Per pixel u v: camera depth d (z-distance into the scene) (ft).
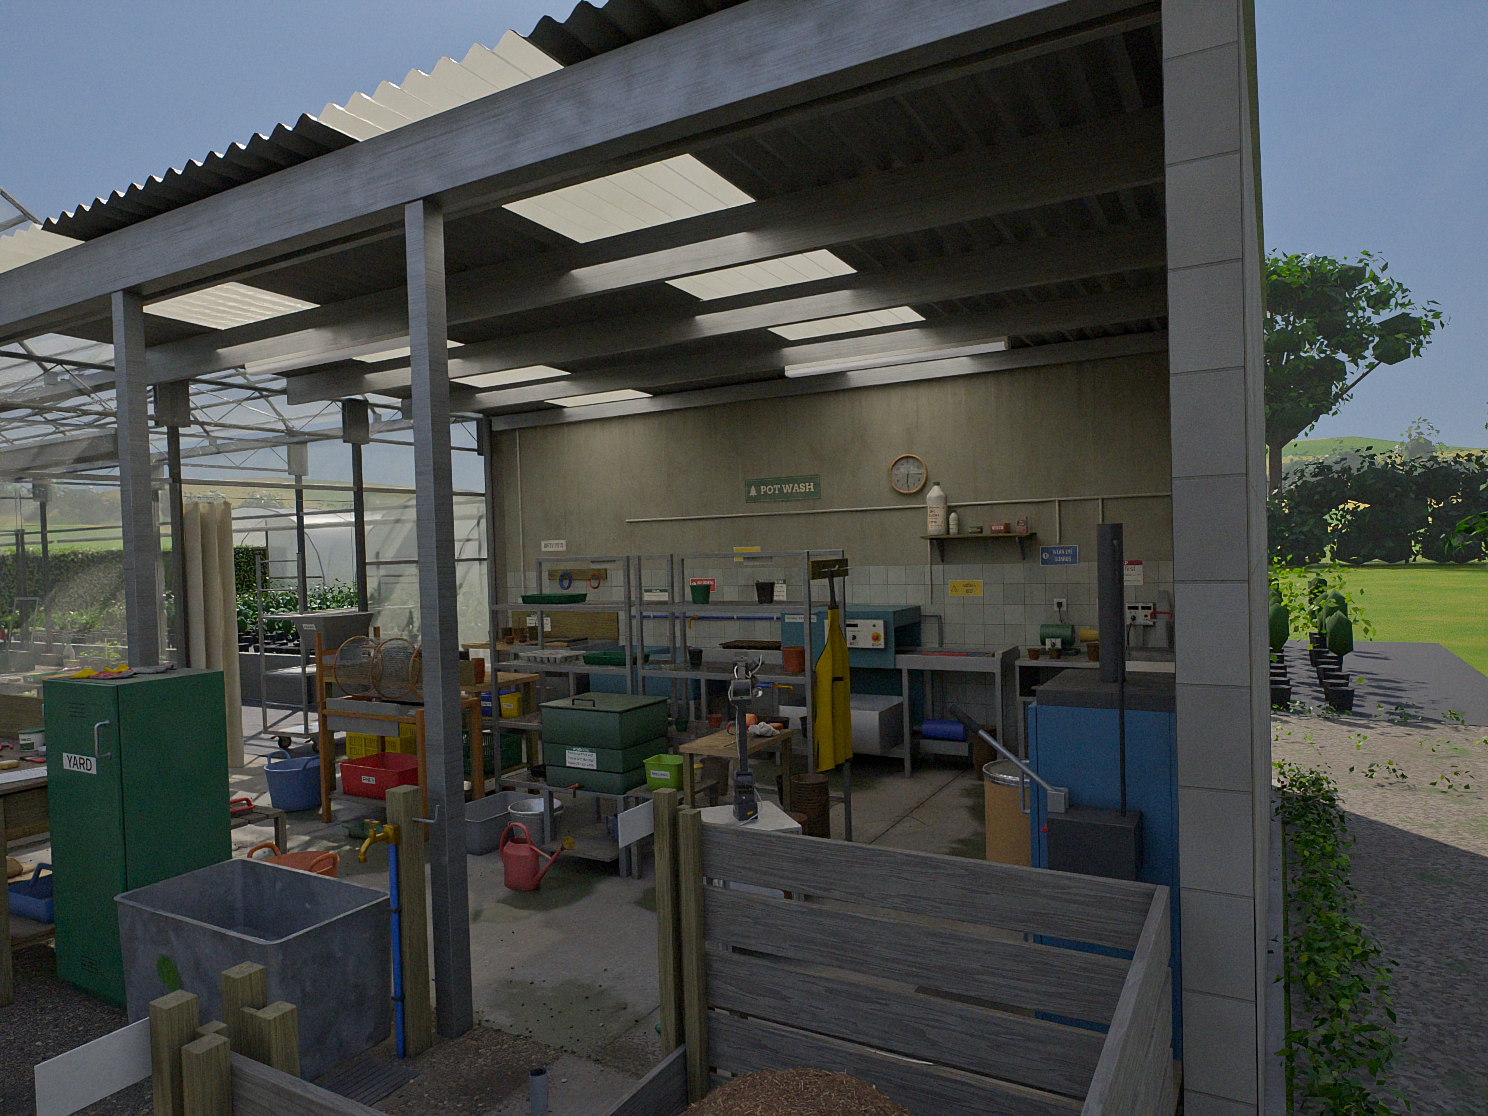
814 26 8.017
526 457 30.040
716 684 25.904
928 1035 7.609
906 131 11.269
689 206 13.587
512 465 30.349
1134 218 14.109
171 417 21.920
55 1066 4.434
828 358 20.465
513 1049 10.449
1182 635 6.706
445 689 10.660
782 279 16.600
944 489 23.285
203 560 22.585
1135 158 10.625
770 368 21.187
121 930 10.929
